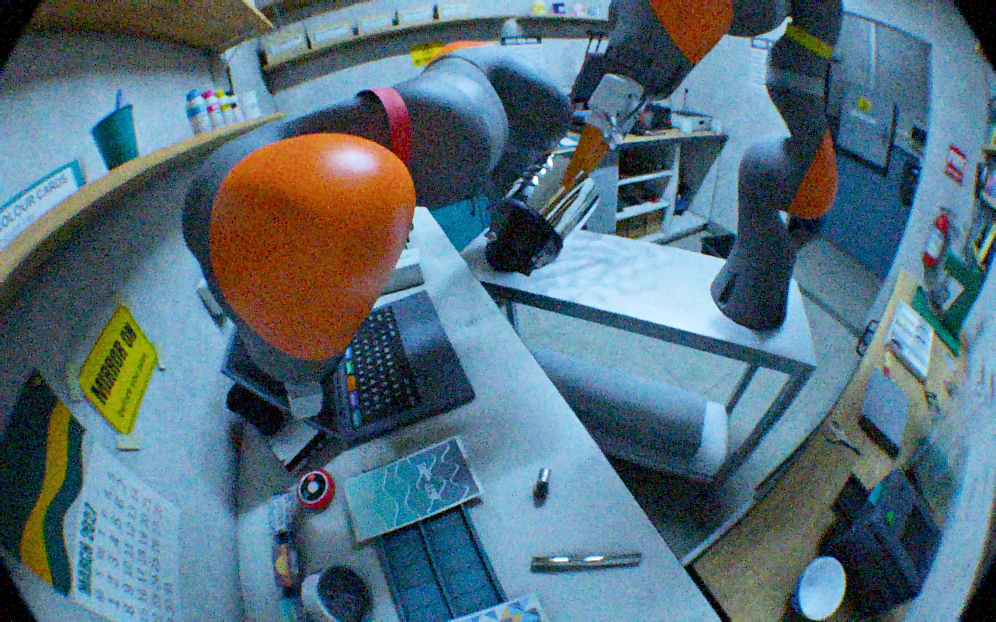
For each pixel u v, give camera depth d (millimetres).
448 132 258
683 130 1917
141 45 252
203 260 146
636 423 1155
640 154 2339
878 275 1848
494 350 632
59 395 129
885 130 1191
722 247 1663
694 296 807
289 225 130
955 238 535
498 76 380
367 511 399
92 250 221
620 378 1322
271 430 520
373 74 1555
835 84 1539
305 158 136
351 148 150
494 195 891
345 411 535
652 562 318
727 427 1164
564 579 324
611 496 398
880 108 1136
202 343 494
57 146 115
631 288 862
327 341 197
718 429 1158
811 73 322
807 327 654
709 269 887
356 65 1483
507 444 482
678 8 236
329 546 371
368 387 572
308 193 131
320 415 472
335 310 166
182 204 496
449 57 330
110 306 255
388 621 293
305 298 151
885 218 1605
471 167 290
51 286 137
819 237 2428
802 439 799
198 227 144
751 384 1438
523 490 424
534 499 412
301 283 144
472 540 372
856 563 170
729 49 1588
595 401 1258
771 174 511
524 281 940
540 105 399
